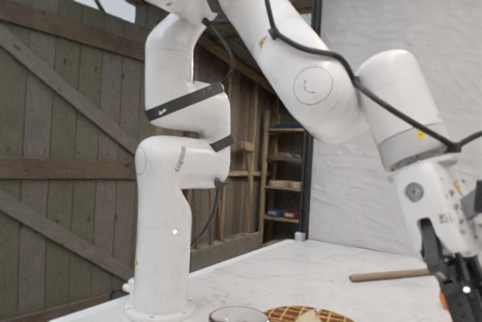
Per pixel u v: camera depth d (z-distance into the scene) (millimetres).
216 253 3228
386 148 419
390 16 1259
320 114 409
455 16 1157
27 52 1907
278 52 436
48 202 2054
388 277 936
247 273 924
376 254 1212
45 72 1986
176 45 646
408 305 764
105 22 2269
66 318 623
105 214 2335
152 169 618
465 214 378
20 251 1948
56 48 2044
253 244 3804
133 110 2457
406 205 386
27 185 1962
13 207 1893
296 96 416
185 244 652
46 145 2031
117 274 2403
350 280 902
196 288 799
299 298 773
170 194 627
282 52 433
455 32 1157
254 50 485
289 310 663
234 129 3987
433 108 412
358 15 1320
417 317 701
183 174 642
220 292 782
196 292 775
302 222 1382
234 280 865
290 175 4664
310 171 1381
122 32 2365
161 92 637
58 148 2083
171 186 626
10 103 1875
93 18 2205
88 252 2237
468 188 1132
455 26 1157
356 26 1323
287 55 428
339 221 1338
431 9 1192
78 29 2116
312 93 406
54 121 2058
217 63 3655
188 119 662
